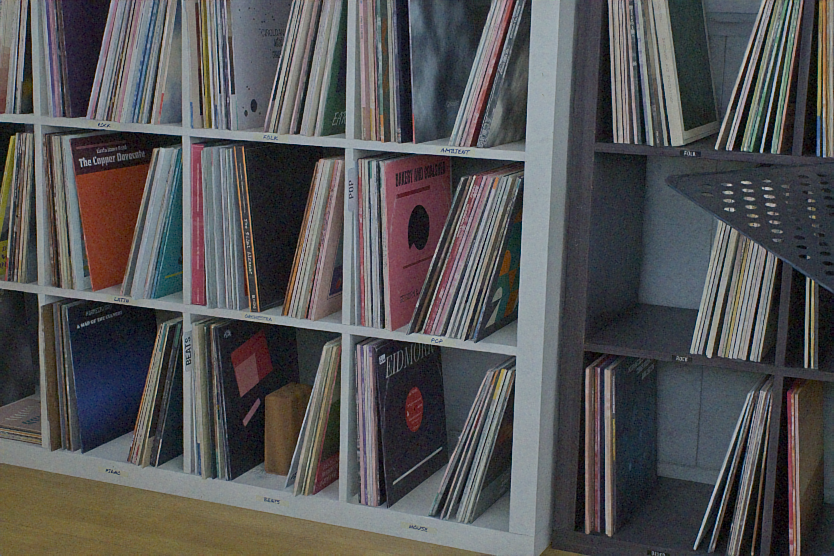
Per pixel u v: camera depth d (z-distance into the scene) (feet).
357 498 9.061
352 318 8.796
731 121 8.089
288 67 8.641
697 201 6.513
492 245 8.246
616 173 8.735
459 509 8.696
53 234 9.542
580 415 8.541
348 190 8.518
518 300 8.939
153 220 9.153
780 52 7.764
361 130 8.637
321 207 8.666
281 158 9.296
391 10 8.263
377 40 8.369
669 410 9.697
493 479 8.799
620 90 8.148
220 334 9.187
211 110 8.883
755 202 6.712
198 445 9.372
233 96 8.822
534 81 8.024
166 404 9.423
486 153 8.220
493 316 8.541
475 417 8.576
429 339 8.565
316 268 8.826
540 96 8.024
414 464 9.269
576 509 8.674
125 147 9.936
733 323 8.124
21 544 8.599
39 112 9.426
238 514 9.180
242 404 9.442
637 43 8.112
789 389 8.135
